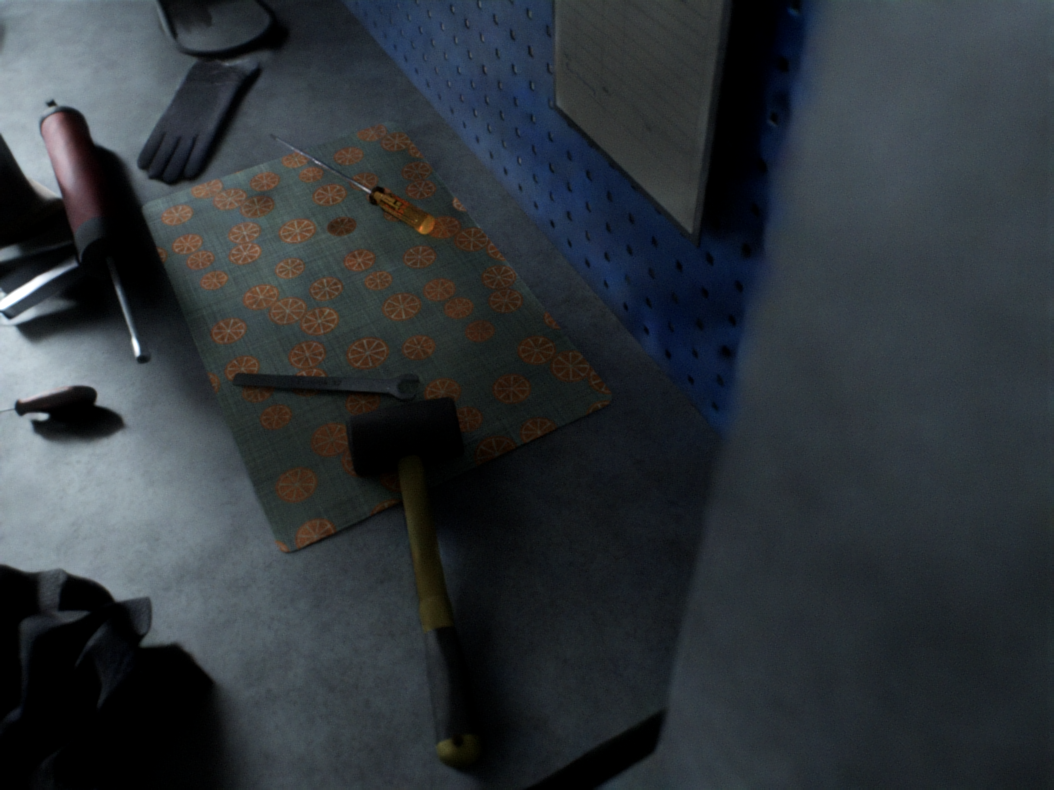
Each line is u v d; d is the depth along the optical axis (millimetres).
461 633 713
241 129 1194
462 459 822
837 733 209
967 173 113
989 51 103
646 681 681
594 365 891
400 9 1171
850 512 168
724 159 646
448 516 785
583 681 683
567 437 835
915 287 129
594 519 776
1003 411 123
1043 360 114
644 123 676
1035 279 110
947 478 139
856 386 151
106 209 1011
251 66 1287
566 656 697
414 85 1245
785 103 563
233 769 653
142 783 650
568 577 741
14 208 1061
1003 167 108
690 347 809
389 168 1119
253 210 1078
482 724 665
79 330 959
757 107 589
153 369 917
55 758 625
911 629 165
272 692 689
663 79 629
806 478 177
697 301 764
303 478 817
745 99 597
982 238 115
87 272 987
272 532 781
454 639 682
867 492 160
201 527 790
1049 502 122
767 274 162
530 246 1013
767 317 167
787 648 216
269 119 1207
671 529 766
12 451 856
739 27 574
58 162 1075
